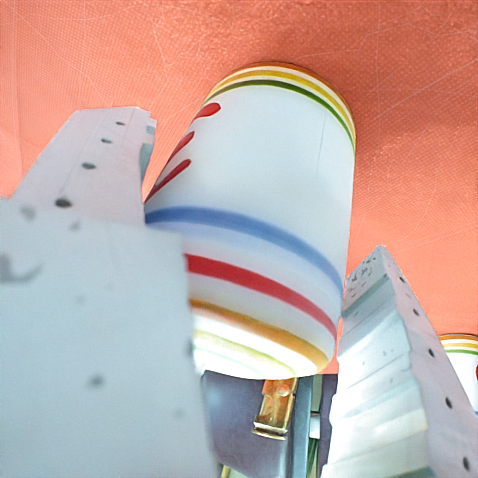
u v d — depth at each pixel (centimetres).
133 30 7.7
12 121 12.4
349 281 7.8
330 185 6.0
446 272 13.5
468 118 7.1
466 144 7.8
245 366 5.2
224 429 69.7
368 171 10.1
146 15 7.2
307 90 6.9
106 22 7.5
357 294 6.8
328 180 6.0
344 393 5.3
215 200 5.0
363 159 9.7
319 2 6.0
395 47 6.3
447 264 13.0
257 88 6.8
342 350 6.2
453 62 6.0
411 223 11.6
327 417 47.3
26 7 7.2
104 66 9.0
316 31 6.6
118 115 5.8
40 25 7.8
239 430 64.5
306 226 5.2
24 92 10.6
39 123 12.2
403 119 8.0
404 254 13.4
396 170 9.6
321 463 45.2
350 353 6.0
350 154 7.4
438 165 8.9
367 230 12.8
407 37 6.0
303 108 6.5
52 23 7.7
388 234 12.6
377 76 7.2
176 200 5.2
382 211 11.5
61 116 11.5
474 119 7.1
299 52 7.3
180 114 10.2
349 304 6.9
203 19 7.1
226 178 5.3
